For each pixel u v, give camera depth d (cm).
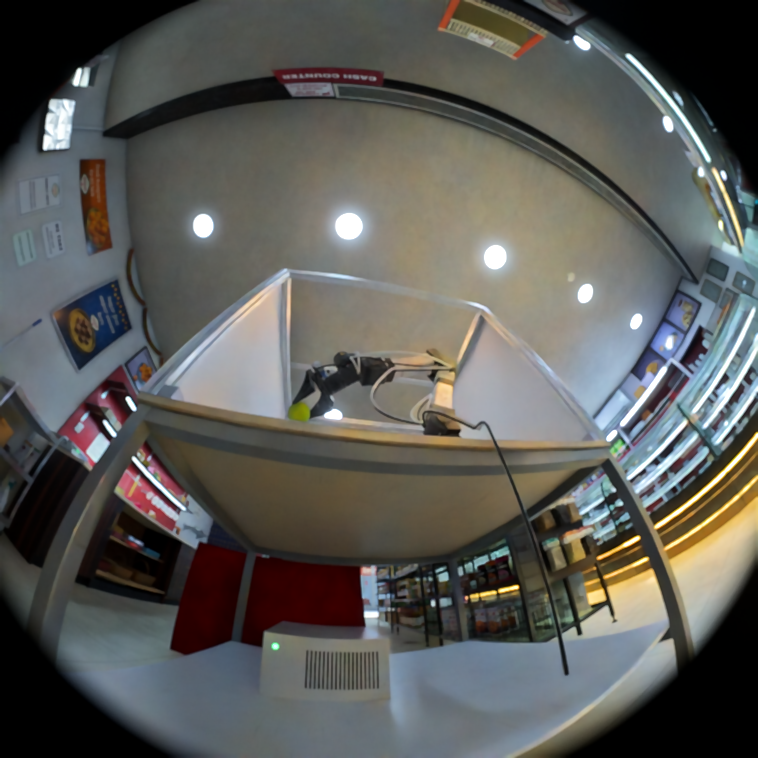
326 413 69.1
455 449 39.6
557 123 79.1
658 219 99.8
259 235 168.6
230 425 34.6
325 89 86.9
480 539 89.2
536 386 82.5
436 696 22.8
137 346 192.0
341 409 296.0
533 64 49.6
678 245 106.7
